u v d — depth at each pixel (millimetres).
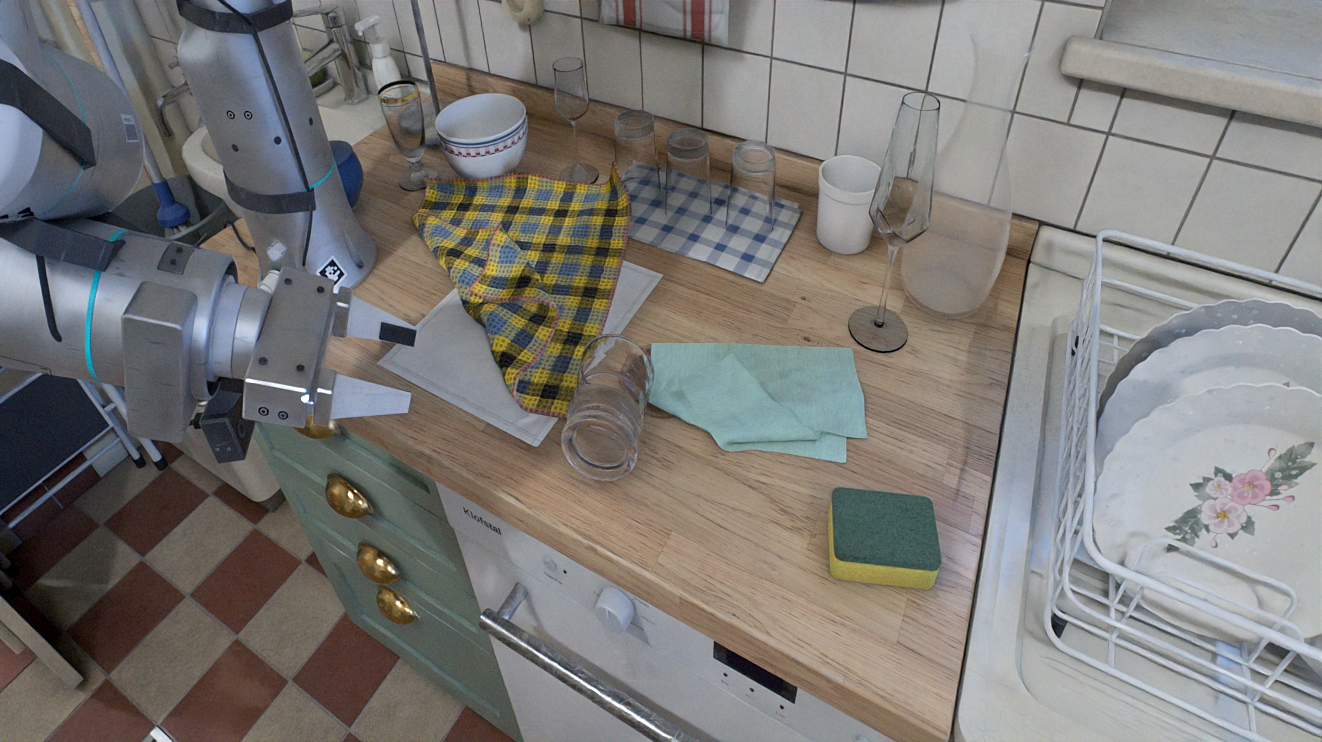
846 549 575
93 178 438
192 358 479
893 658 546
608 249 922
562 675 744
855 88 906
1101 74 740
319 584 1642
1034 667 556
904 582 582
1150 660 558
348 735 1407
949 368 768
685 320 828
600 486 664
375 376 769
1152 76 718
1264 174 732
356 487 993
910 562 567
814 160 991
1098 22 737
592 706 916
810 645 554
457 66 1242
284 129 755
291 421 509
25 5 362
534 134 1158
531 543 736
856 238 897
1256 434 475
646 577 601
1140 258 827
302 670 1500
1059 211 858
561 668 746
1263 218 753
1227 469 494
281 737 1404
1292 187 726
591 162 1090
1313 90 661
